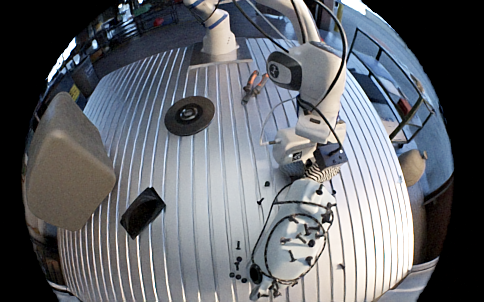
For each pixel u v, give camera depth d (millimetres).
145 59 784
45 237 925
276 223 314
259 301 375
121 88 688
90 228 446
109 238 437
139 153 536
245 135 540
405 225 406
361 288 356
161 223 454
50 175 229
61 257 389
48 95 1011
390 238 404
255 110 575
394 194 451
